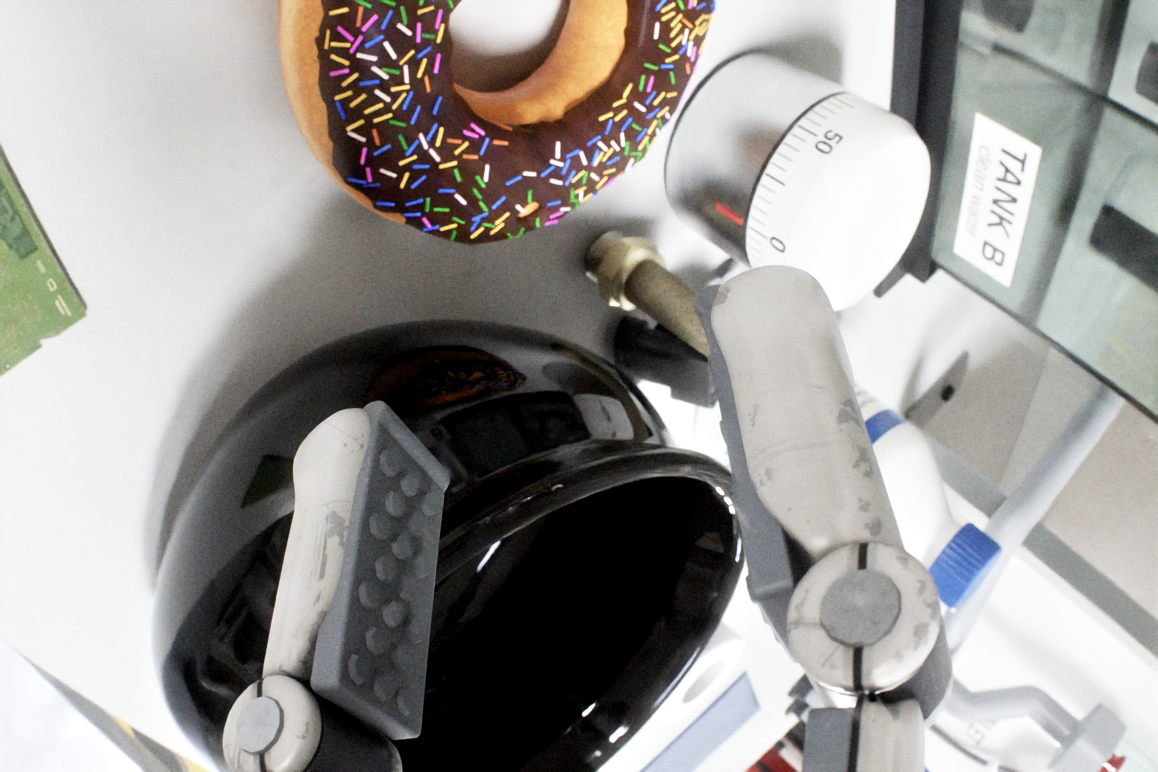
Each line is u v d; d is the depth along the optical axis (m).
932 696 0.067
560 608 0.294
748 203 0.247
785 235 0.239
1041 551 0.492
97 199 0.159
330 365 0.190
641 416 0.216
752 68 0.254
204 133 0.168
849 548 0.068
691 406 0.364
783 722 0.903
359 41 0.145
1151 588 0.851
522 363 0.200
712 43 0.252
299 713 0.080
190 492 0.190
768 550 0.072
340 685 0.082
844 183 0.229
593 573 0.290
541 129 0.188
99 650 0.222
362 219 0.208
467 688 0.291
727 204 0.252
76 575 0.203
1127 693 0.447
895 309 0.455
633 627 0.275
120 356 0.182
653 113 0.203
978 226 0.355
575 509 0.294
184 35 0.153
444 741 0.277
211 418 0.209
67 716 0.399
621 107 0.197
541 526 0.298
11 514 0.180
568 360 0.211
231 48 0.161
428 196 0.177
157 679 0.198
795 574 0.071
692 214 0.269
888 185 0.234
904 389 0.536
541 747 0.270
